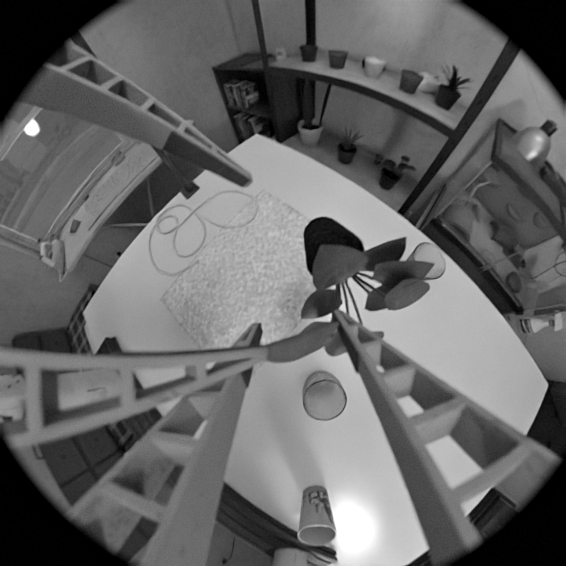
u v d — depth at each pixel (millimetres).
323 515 200
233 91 881
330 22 381
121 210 1026
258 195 505
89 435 611
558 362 435
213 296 436
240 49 719
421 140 657
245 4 390
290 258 445
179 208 530
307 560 177
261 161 552
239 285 438
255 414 359
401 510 237
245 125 1155
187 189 525
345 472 300
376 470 292
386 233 447
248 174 76
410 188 857
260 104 981
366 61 378
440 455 277
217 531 713
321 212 478
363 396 351
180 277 458
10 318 502
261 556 620
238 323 414
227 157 67
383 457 301
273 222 476
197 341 410
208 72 757
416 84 348
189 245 487
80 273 974
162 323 433
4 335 463
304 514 210
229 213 502
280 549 197
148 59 461
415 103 369
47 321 824
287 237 461
